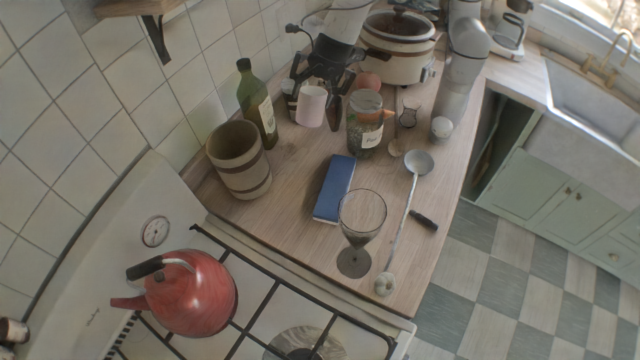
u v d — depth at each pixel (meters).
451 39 0.578
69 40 0.303
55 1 0.247
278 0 0.703
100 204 0.493
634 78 0.768
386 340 0.499
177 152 0.640
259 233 0.651
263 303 0.560
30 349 0.315
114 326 0.520
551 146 0.914
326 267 0.595
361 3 0.443
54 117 0.336
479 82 0.893
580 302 1.161
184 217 0.642
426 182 0.685
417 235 0.613
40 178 0.346
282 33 0.783
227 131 0.649
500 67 0.947
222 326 0.564
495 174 1.255
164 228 0.588
